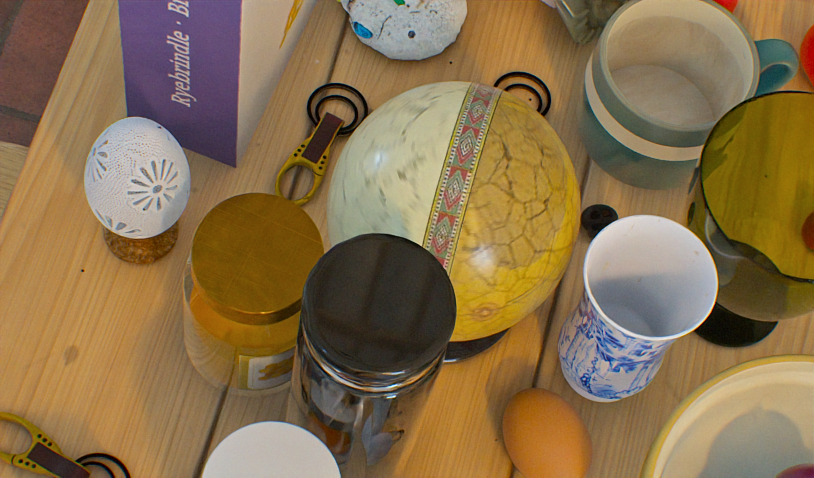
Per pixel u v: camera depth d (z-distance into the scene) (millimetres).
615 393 934
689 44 1024
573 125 1033
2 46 1864
